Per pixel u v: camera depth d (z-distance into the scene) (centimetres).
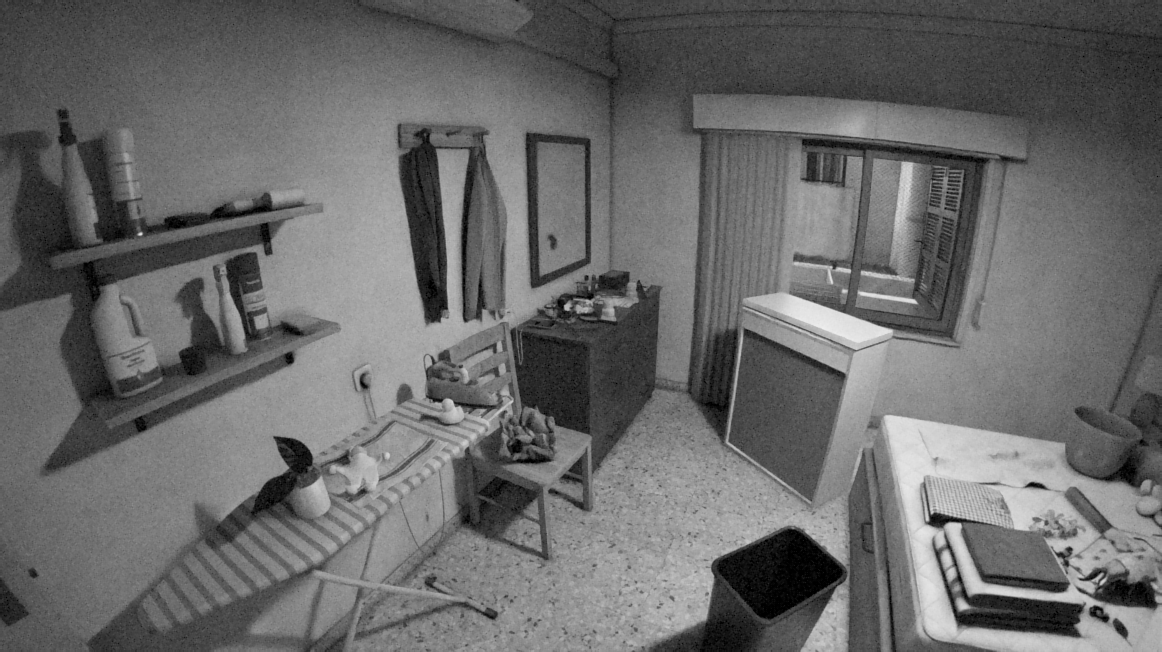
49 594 66.2
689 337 339.2
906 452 170.8
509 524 221.2
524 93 215.6
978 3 165.3
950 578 103.3
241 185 104.5
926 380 268.3
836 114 233.2
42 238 63.7
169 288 91.4
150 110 78.5
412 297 173.5
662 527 218.2
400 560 182.6
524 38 196.5
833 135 241.2
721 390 325.1
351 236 142.6
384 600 171.4
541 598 178.1
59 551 69.0
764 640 118.6
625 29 283.7
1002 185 210.1
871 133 227.6
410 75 150.1
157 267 87.8
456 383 161.0
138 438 86.8
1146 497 113.0
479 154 185.5
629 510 231.0
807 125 243.0
